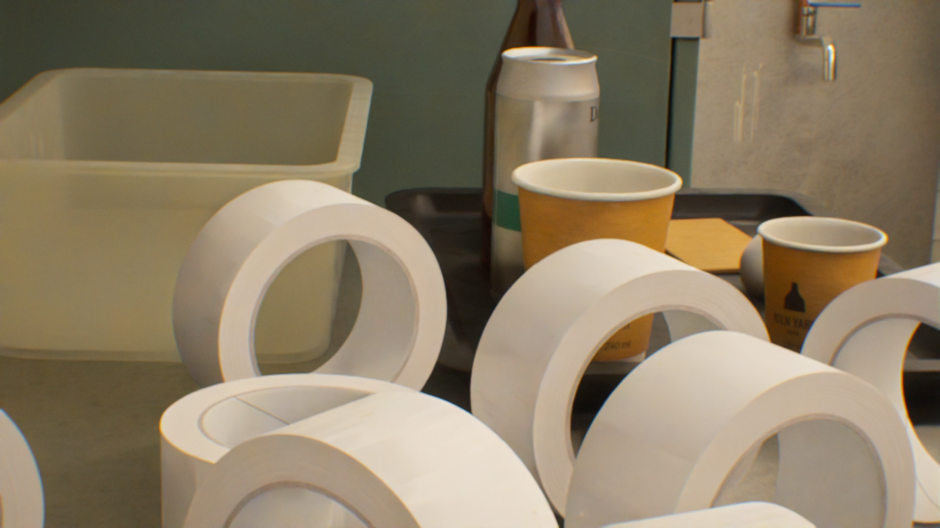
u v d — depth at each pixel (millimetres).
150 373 884
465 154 1287
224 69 1260
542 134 947
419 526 483
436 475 499
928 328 939
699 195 1193
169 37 1251
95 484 748
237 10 1250
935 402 875
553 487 680
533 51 984
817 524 624
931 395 876
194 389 863
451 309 982
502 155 963
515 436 683
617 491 569
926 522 690
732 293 696
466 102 1278
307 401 725
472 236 1140
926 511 704
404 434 510
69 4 1241
